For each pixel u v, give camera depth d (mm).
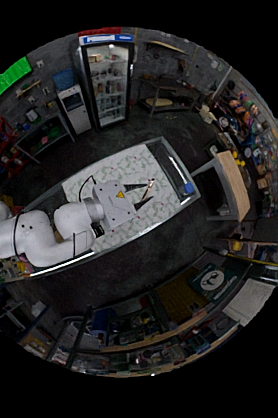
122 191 298
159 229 1506
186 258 1440
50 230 195
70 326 1148
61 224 213
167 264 1431
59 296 1302
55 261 170
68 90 774
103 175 612
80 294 1334
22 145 1226
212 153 1571
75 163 1629
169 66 763
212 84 990
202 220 1526
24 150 1151
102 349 316
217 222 1521
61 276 1374
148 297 1133
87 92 884
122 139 1698
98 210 256
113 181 299
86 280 1381
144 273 1412
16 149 1219
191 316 468
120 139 1698
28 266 521
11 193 1552
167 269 1418
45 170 1614
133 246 1471
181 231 1502
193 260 1432
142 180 611
